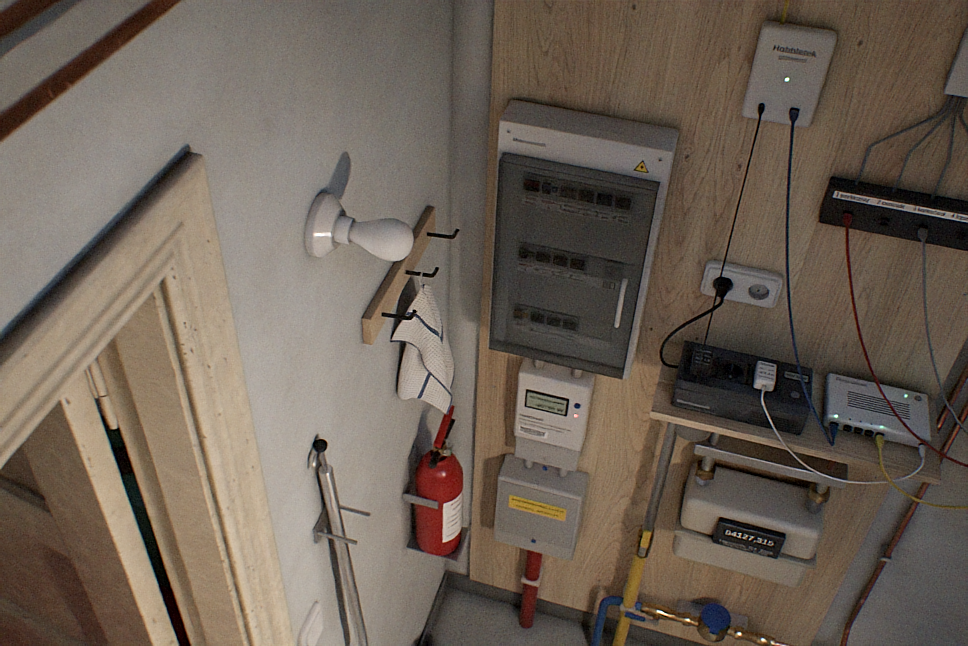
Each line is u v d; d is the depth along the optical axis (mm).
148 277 913
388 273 1691
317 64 1212
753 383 1878
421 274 1725
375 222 1297
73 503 1224
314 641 1700
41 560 1454
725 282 1905
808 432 1905
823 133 1681
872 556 2371
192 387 1051
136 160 871
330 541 1710
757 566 2254
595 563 2683
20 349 741
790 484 2233
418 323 1800
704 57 1653
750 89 1634
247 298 1161
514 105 1790
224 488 1178
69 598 1502
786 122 1654
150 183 901
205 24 935
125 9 807
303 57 1168
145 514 2654
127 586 1315
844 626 2579
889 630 2537
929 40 1530
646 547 2383
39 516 1307
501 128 1759
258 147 1102
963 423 2027
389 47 1456
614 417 2287
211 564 1276
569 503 2402
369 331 1618
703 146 1763
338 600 1845
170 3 787
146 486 1221
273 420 1326
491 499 2628
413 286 1883
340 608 1871
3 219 719
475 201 2014
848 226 1690
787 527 2146
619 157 1729
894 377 1978
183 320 990
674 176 1820
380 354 1763
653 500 2304
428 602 2786
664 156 1702
